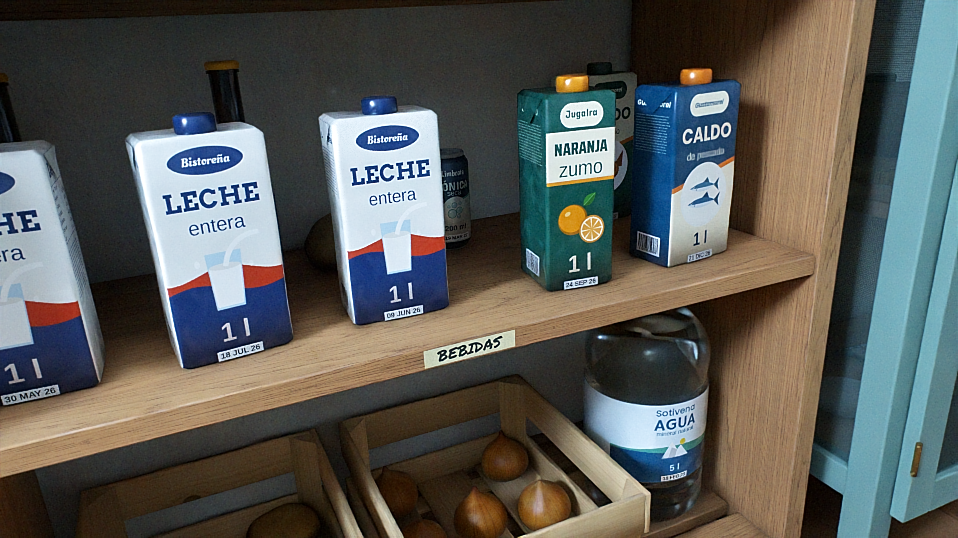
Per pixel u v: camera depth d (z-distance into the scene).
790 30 0.724
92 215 0.761
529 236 0.700
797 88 0.728
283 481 0.953
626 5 0.955
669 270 0.721
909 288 0.743
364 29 0.821
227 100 0.669
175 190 0.515
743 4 0.773
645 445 0.870
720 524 0.913
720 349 0.908
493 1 0.841
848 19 0.664
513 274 0.731
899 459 0.829
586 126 0.634
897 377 0.778
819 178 0.724
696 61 0.853
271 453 0.894
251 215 0.549
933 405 0.787
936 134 0.689
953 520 1.019
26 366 0.516
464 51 0.879
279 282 0.576
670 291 0.674
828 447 0.909
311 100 0.820
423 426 0.978
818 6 0.690
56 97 0.716
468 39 0.877
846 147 0.709
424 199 0.609
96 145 0.743
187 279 0.537
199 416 0.516
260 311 0.575
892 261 0.754
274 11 0.745
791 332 0.795
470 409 1.003
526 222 0.701
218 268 0.547
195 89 0.766
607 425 0.887
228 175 0.532
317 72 0.813
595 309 0.642
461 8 0.862
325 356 0.571
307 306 0.675
